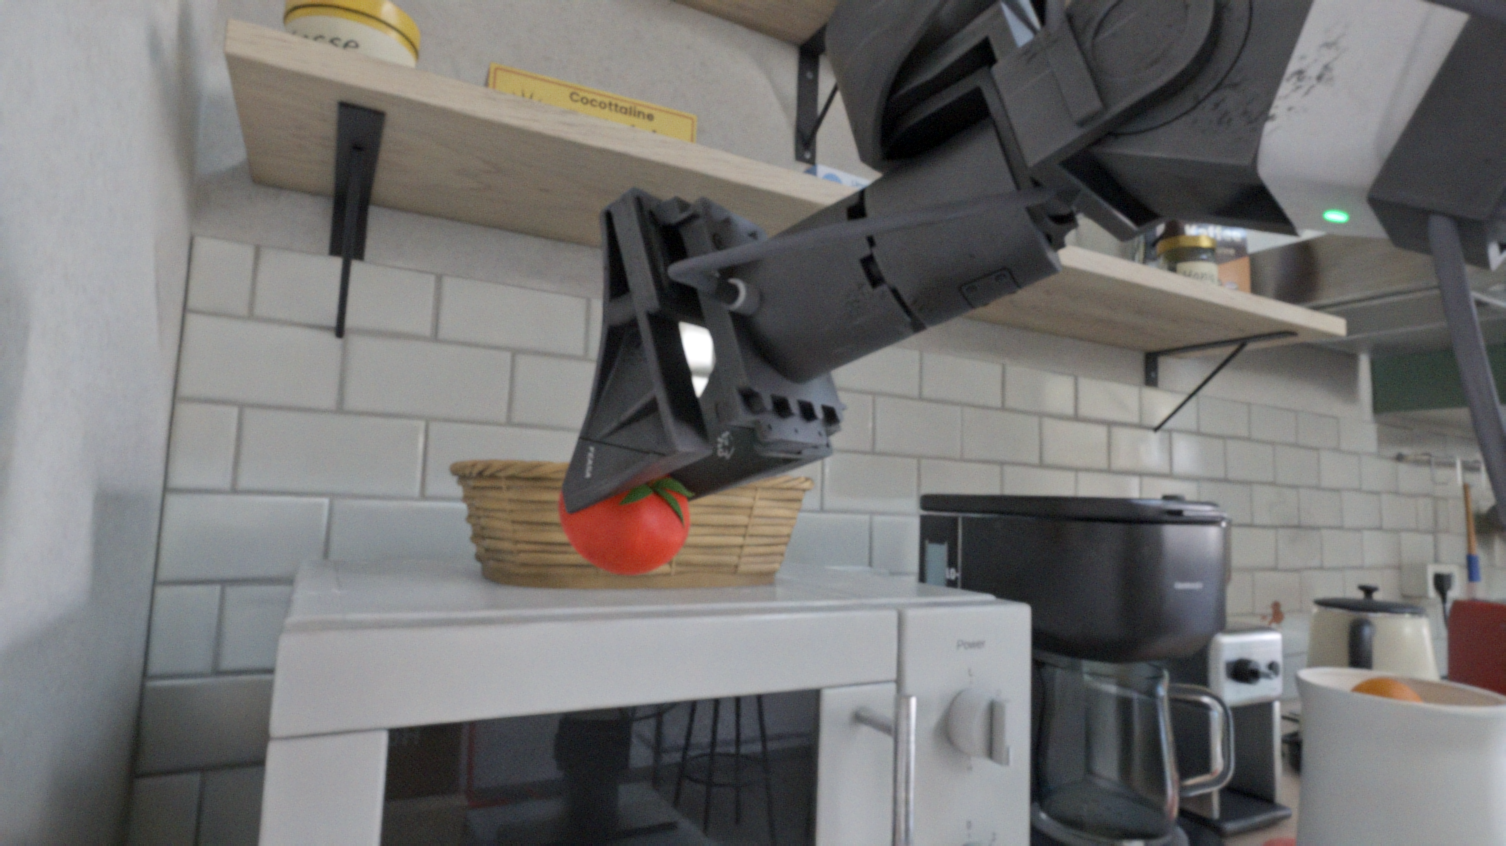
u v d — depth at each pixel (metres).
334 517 0.723
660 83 0.917
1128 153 0.210
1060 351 1.211
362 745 0.341
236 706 0.678
